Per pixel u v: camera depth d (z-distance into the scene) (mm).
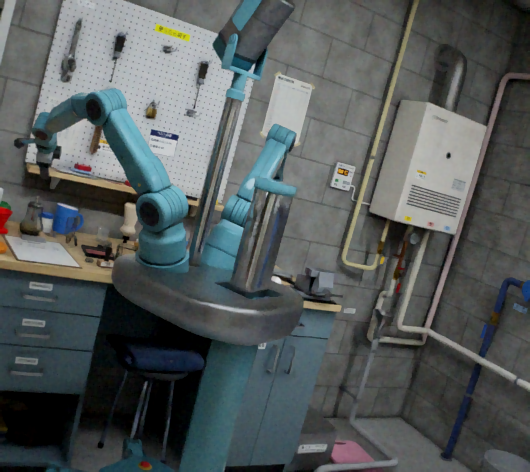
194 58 2598
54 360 2045
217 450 1754
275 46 2794
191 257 1822
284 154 2093
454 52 3192
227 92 1766
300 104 2934
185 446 1758
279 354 2517
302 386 2622
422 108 3053
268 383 2527
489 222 3512
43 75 2330
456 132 3162
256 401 2519
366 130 3166
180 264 1679
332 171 3124
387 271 3483
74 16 2311
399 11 3084
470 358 3309
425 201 3172
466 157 3243
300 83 2906
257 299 1657
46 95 2335
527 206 3306
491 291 3422
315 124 3005
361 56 3039
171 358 2364
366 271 3405
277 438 2627
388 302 3548
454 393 3520
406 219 3136
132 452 2130
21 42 2257
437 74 3310
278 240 1720
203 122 2693
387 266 3474
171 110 2606
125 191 2500
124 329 2765
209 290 1604
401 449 3364
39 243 2172
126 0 2414
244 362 1733
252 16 1687
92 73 2403
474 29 3365
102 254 2241
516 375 3188
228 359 1689
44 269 1934
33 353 2002
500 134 3540
